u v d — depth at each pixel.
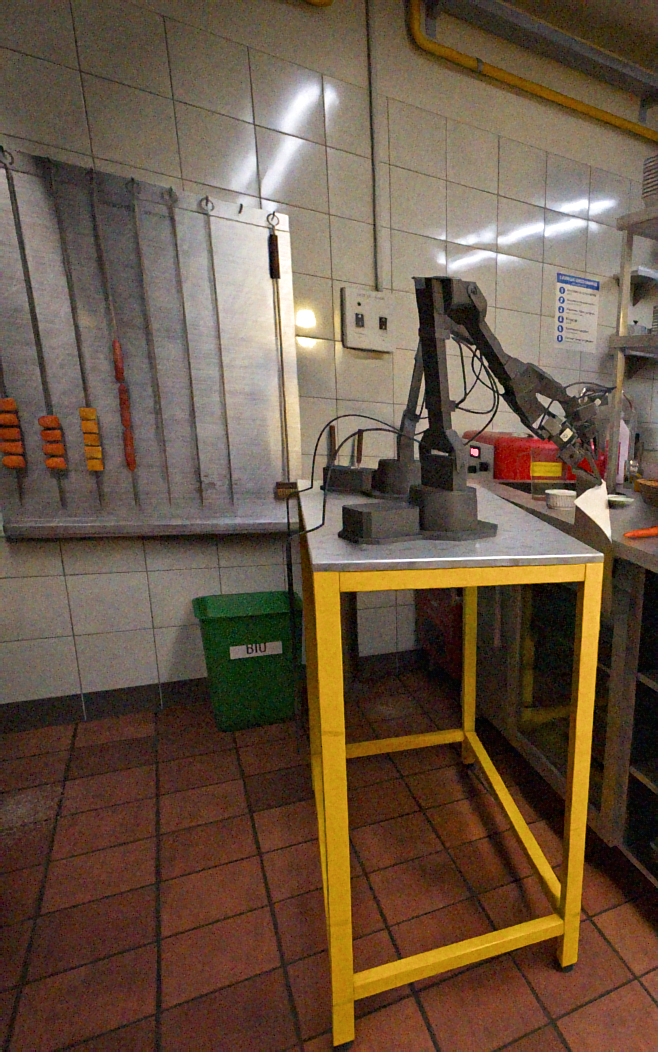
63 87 1.910
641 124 2.904
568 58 2.567
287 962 1.419
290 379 2.380
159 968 1.385
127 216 2.040
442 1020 1.318
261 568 2.477
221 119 2.110
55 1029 1.248
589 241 2.897
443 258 2.574
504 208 2.659
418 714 2.549
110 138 1.983
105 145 1.981
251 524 2.331
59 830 1.758
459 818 1.947
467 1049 1.265
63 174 1.940
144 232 2.070
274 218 2.235
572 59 2.572
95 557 2.194
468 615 2.067
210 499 2.332
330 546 1.100
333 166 2.302
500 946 1.347
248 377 2.308
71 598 2.186
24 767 2.011
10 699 2.165
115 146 1.993
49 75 1.890
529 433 2.800
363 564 1.032
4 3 1.816
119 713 2.338
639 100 2.872
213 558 2.382
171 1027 1.264
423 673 2.917
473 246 2.626
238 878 1.641
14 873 1.605
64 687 2.234
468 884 1.690
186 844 1.742
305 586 1.825
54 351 2.021
